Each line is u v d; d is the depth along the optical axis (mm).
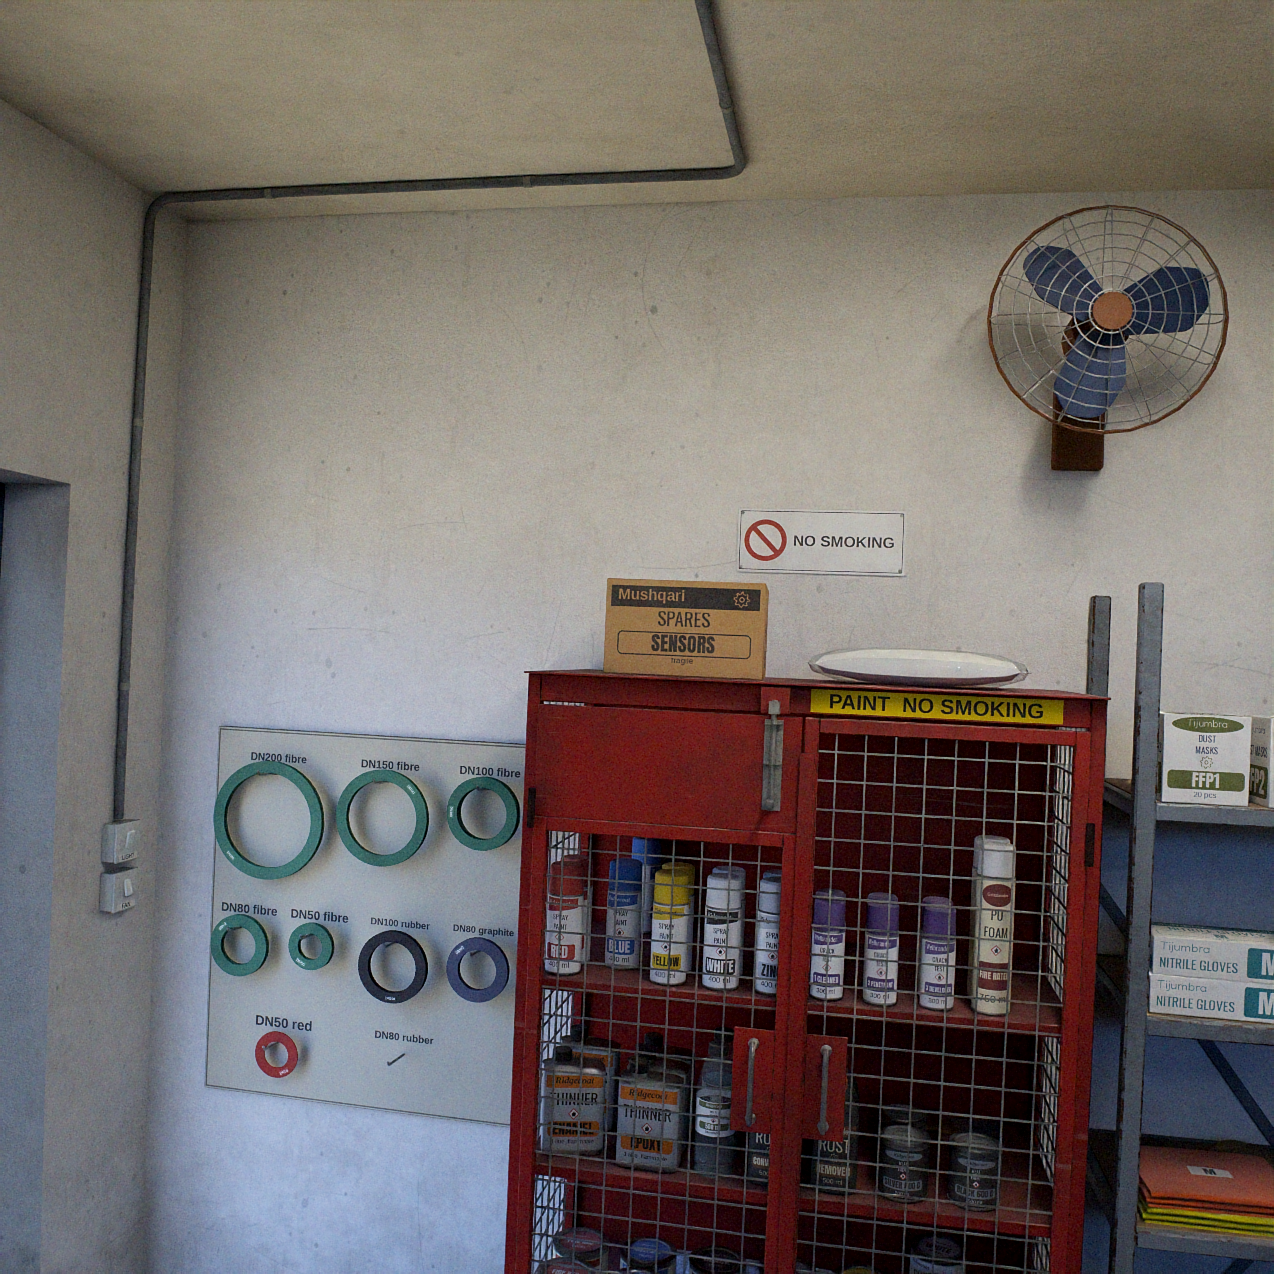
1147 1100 2310
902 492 2432
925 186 2389
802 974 1946
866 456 2448
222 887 2687
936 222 2431
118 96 2118
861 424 2451
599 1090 2105
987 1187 1938
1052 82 1931
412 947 2550
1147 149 2162
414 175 2444
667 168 2359
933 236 2432
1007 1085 2352
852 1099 2000
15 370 2215
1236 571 2303
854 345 2458
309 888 2646
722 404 2508
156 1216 2719
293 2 1782
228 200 2621
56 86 2083
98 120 2222
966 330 2414
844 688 1978
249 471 2717
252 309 2726
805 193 2456
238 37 1894
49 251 2292
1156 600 1904
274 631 2695
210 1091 2699
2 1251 2381
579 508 2563
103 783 2534
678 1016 2483
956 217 2424
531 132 2217
